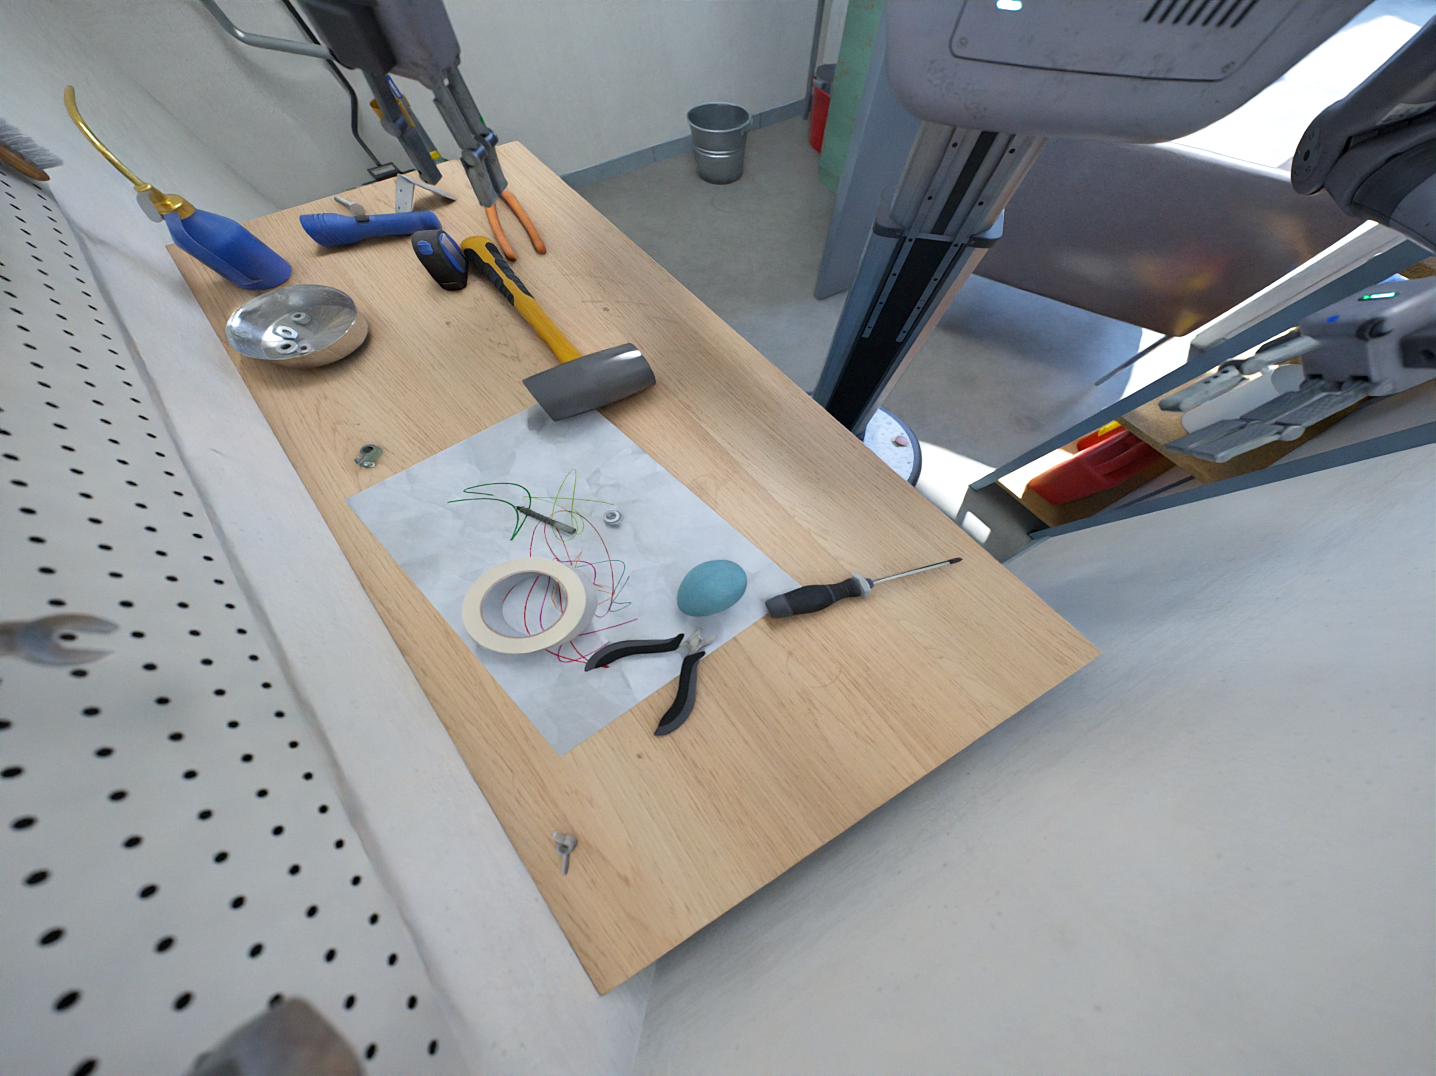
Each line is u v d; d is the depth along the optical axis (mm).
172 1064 149
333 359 527
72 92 452
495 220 622
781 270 1765
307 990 188
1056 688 489
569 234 632
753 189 1949
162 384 415
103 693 204
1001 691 407
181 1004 159
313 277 598
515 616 430
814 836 365
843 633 426
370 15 288
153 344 447
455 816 338
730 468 492
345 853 238
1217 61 260
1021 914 268
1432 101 348
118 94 955
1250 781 272
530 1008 281
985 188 490
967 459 1447
